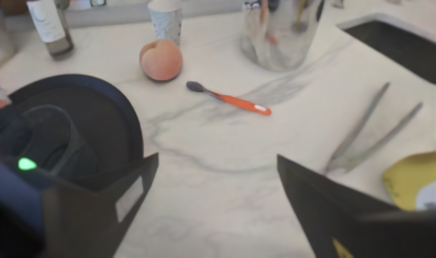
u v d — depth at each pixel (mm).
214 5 523
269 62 271
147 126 203
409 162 59
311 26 224
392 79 168
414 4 374
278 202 93
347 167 89
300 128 160
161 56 257
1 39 322
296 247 58
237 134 177
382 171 79
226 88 257
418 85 137
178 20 353
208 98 243
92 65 338
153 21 357
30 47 405
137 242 76
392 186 62
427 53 235
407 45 292
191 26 476
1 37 322
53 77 270
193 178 132
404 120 99
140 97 256
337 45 294
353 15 398
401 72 171
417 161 55
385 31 369
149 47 284
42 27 311
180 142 177
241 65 304
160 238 80
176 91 264
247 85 255
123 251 70
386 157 88
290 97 211
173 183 129
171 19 340
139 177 59
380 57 220
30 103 222
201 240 76
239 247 67
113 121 207
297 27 226
